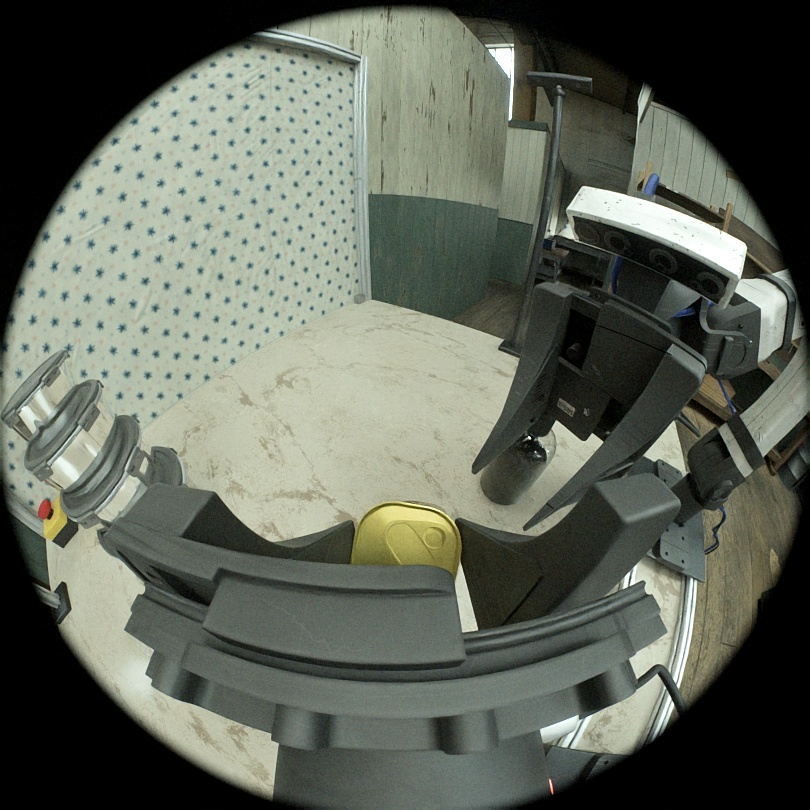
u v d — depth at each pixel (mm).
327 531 102
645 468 323
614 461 98
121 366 306
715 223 815
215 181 290
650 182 62
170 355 396
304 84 251
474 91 916
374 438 402
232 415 430
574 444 397
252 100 214
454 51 562
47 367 79
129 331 298
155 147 151
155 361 370
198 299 401
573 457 377
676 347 71
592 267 4799
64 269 134
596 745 77
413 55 494
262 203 400
